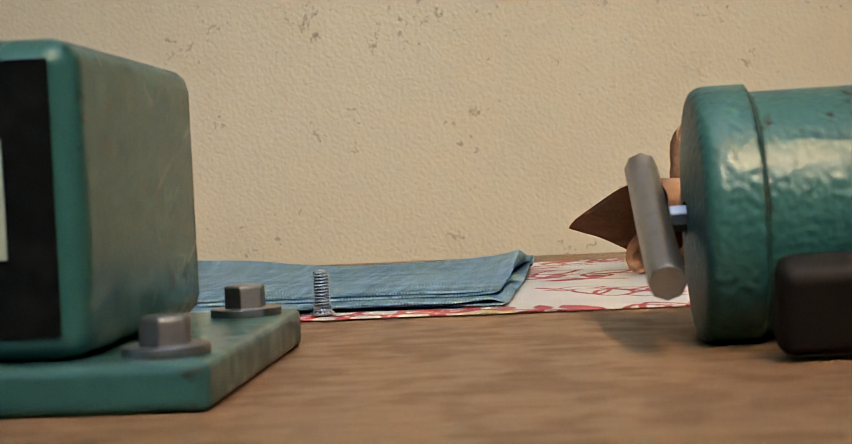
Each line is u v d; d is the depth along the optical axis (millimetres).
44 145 279
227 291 366
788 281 297
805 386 271
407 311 455
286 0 757
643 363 314
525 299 479
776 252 321
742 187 319
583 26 746
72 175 281
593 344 353
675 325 386
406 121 755
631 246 564
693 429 233
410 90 754
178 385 274
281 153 761
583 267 622
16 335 281
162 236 340
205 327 341
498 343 364
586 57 747
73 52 283
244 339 313
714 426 234
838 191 319
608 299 464
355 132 757
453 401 274
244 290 364
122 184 309
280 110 760
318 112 758
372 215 758
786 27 739
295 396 290
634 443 223
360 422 255
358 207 759
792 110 331
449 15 751
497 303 457
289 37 758
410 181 756
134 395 275
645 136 746
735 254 320
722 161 322
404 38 753
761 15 739
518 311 438
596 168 749
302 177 760
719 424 236
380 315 446
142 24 763
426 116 754
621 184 748
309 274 596
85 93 286
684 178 350
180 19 762
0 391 277
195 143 764
